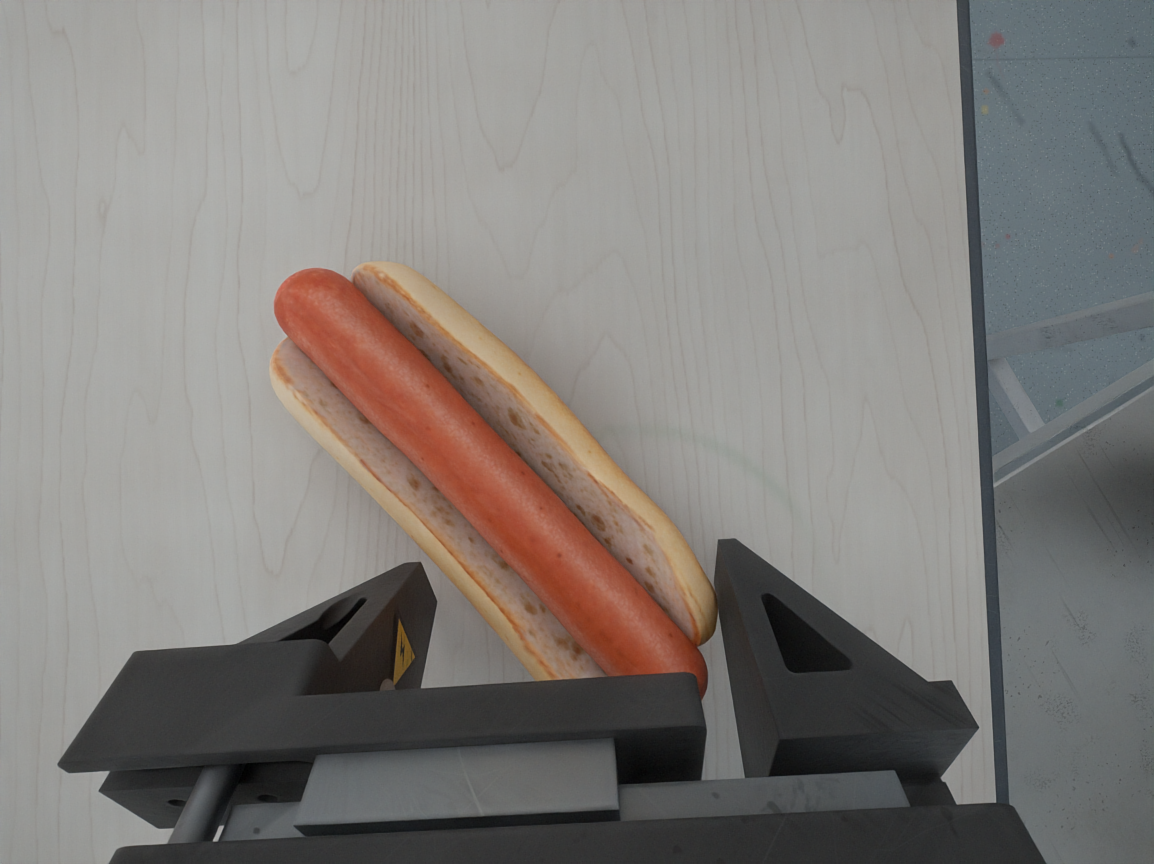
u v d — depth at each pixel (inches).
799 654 4.43
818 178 6.18
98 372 5.96
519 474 4.74
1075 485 13.93
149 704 3.07
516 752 2.77
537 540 4.54
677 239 6.13
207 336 6.00
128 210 6.01
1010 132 34.69
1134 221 34.71
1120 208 34.71
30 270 5.97
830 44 6.23
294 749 2.81
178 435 5.96
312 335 4.52
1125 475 13.96
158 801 3.21
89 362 5.96
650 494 6.06
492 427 5.47
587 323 6.09
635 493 4.87
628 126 6.15
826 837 2.29
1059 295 34.49
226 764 2.91
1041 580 13.85
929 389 6.15
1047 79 34.82
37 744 5.85
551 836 2.39
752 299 6.13
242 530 5.95
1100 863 13.71
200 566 5.93
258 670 3.17
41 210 5.99
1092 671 13.82
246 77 6.08
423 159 6.09
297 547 5.96
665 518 4.89
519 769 2.71
